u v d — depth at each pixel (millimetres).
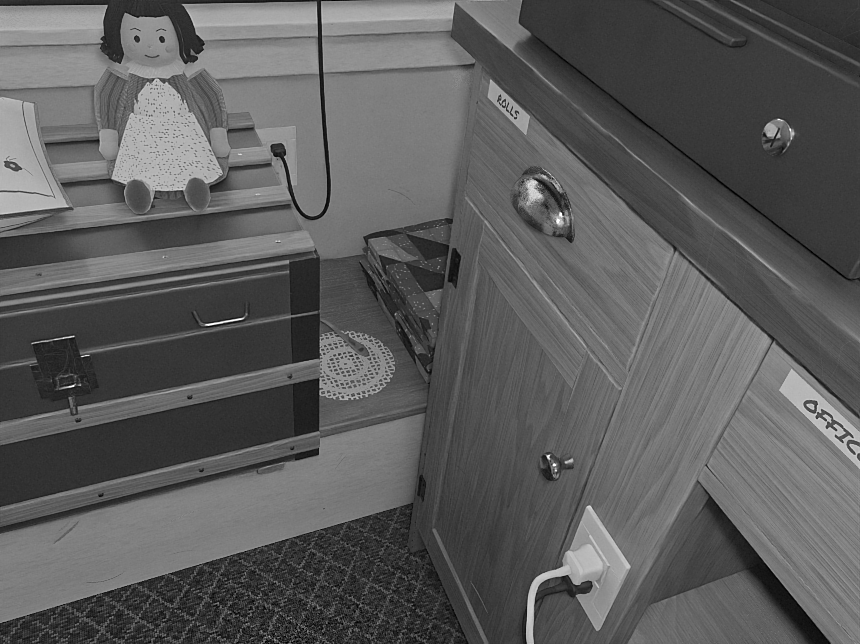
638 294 590
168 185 891
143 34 835
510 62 669
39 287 773
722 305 507
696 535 754
